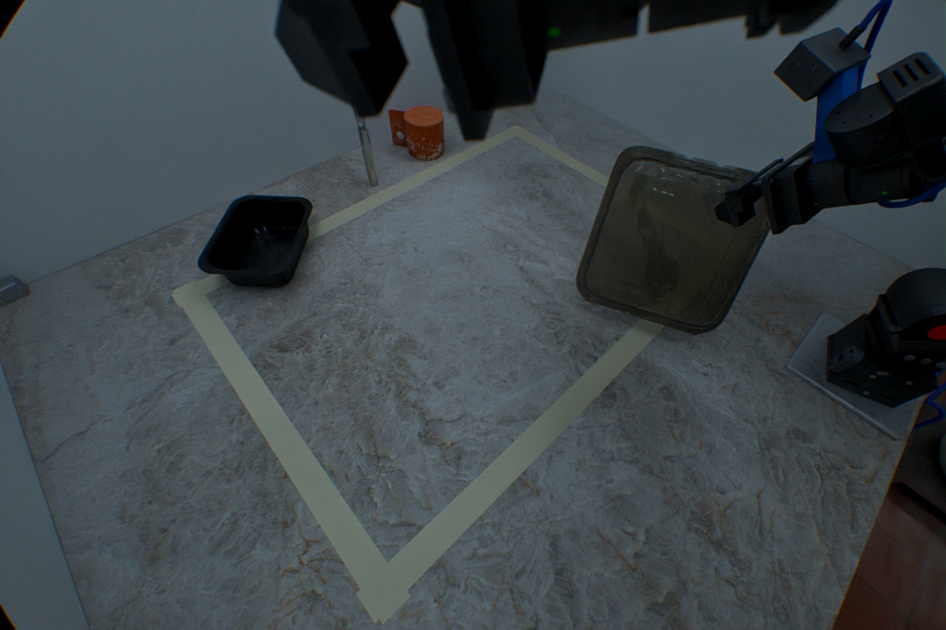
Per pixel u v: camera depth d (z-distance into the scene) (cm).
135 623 39.9
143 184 65.8
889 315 53.8
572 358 60.3
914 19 58.4
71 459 48.6
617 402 56.4
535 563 44.5
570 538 46.1
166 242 70.1
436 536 45.6
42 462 48.2
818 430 55.3
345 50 10.9
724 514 48.4
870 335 55.4
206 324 60.6
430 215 77.5
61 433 50.3
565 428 53.8
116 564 42.7
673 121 91.4
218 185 74.0
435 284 67.4
